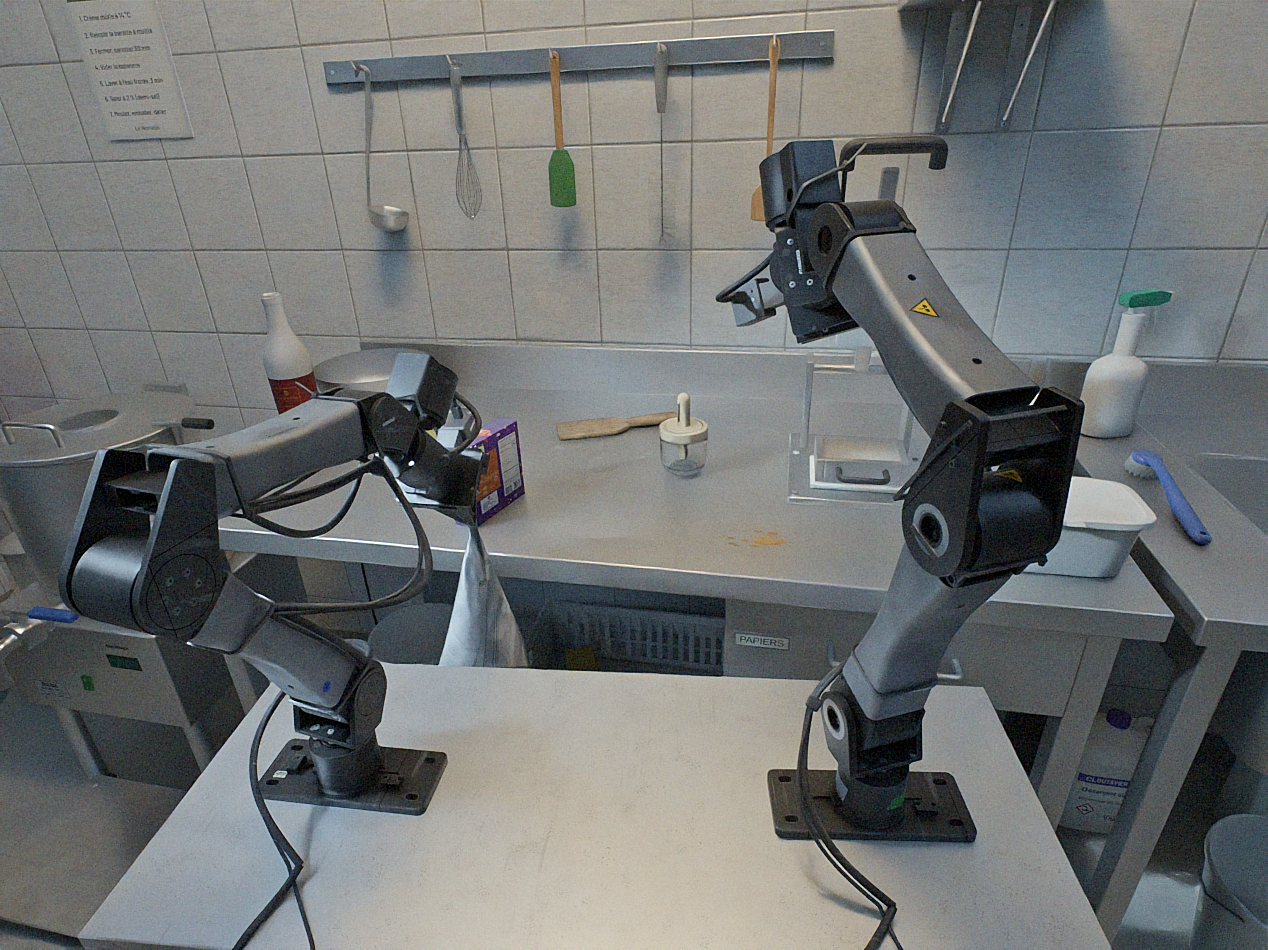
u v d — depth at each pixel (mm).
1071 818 1578
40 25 1553
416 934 620
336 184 1569
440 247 1582
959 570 473
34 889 1498
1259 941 1167
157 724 1977
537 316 1605
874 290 525
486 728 830
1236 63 1157
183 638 519
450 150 1484
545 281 1565
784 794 723
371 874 672
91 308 1857
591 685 887
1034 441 452
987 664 943
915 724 656
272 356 1313
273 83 1501
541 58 1360
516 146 1453
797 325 757
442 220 1554
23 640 1382
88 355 1928
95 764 1755
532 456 1308
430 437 791
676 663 1718
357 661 709
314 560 2085
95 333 1890
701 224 1443
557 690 881
